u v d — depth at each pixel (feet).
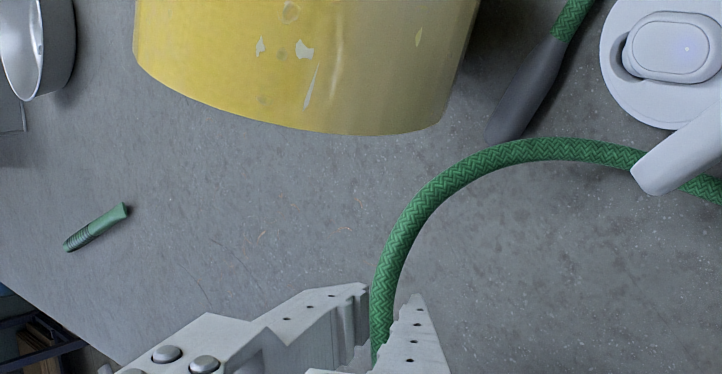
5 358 10.399
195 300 1.298
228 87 0.515
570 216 0.667
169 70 0.536
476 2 0.573
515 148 0.576
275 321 0.530
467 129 0.740
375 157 0.855
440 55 0.556
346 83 0.515
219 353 0.415
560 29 0.602
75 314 1.881
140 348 1.562
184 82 0.530
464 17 0.561
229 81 0.513
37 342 9.947
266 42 0.493
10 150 2.063
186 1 0.502
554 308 0.702
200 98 0.529
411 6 0.501
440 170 0.781
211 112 1.121
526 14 0.657
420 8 0.507
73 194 1.694
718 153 0.388
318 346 0.540
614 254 0.639
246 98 0.516
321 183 0.944
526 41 0.664
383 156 0.844
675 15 0.470
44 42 1.412
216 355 0.413
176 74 0.533
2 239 2.363
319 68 0.504
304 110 0.521
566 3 0.596
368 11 0.488
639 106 0.520
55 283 1.967
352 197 0.902
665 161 0.410
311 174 0.957
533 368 0.737
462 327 0.803
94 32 1.413
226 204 1.142
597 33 0.607
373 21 0.494
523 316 0.734
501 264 0.742
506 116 0.659
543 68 0.619
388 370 0.450
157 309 1.441
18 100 1.861
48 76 1.476
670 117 0.504
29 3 1.649
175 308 1.373
